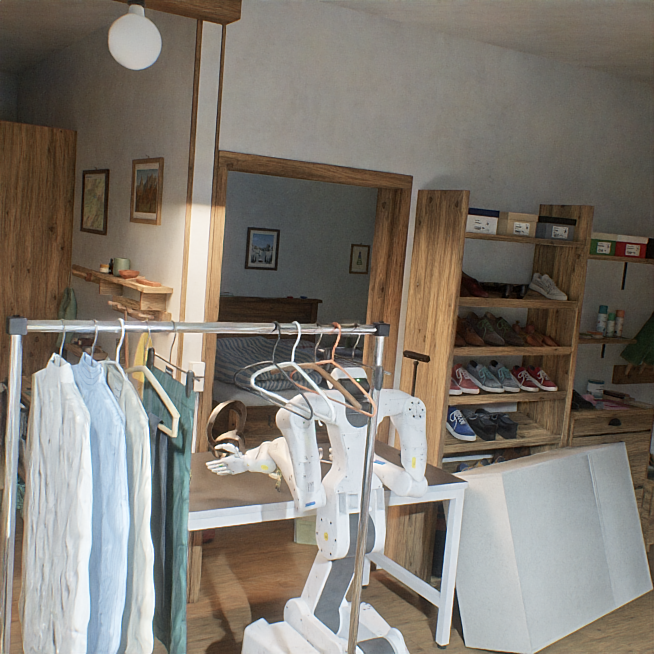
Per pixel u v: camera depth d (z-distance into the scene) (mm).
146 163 4111
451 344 4098
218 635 3673
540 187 4757
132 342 4307
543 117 4690
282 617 3890
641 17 3703
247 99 3746
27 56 5959
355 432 2835
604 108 4931
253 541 4786
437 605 3733
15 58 6085
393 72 4128
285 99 3844
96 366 1730
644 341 5149
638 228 5243
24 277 5205
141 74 4214
